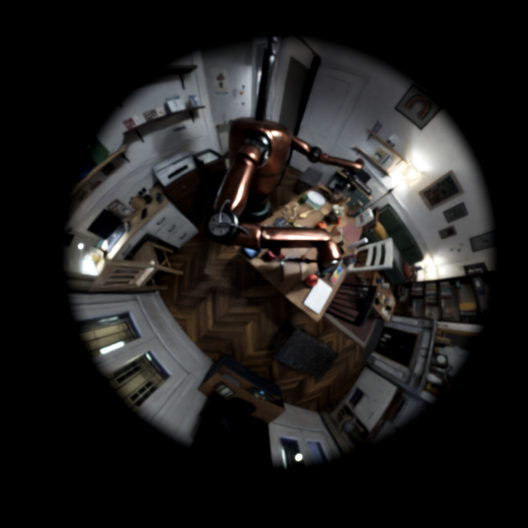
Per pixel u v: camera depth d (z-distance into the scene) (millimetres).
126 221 417
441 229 743
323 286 634
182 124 427
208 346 847
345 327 1248
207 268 1183
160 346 458
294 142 492
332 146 1423
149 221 566
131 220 466
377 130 679
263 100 200
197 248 1232
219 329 966
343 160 481
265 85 143
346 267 736
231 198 245
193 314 946
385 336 1237
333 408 612
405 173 758
